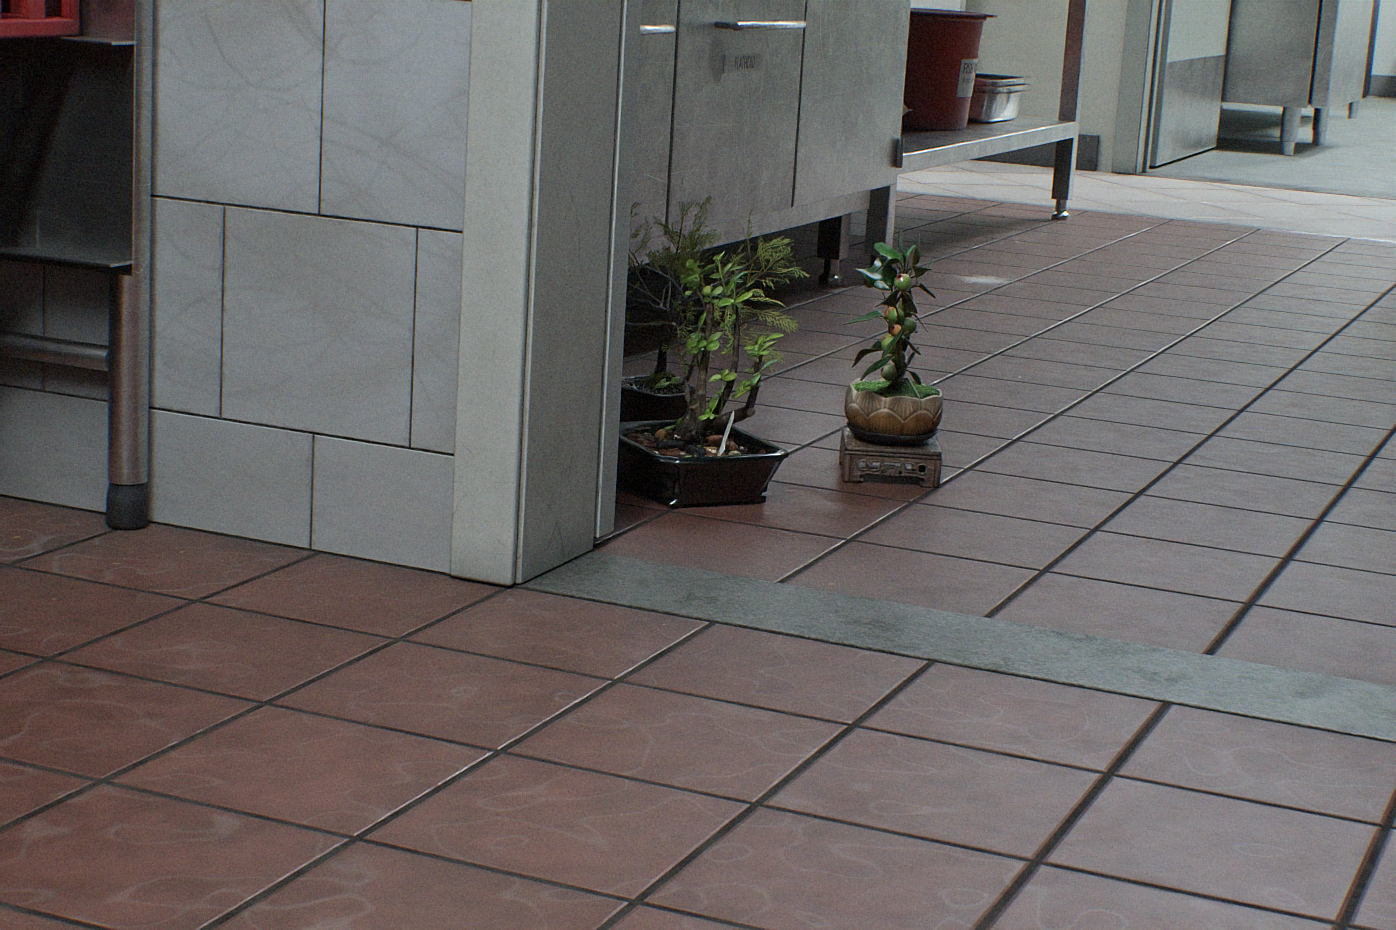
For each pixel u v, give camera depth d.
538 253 2.132
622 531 2.417
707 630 2.094
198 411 2.298
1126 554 2.447
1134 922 1.519
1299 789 1.782
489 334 2.145
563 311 2.194
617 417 2.337
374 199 2.182
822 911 1.507
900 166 4.175
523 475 2.170
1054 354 3.626
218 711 1.810
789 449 2.848
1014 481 2.750
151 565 2.192
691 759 1.767
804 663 2.016
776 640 2.077
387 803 1.644
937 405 2.697
